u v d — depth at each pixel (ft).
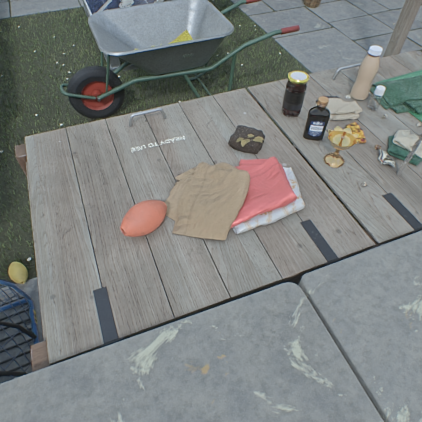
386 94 4.128
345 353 2.262
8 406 2.051
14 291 5.224
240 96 4.216
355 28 11.397
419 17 11.913
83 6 12.297
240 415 2.020
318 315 2.470
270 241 2.894
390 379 2.139
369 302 2.454
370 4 12.606
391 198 3.179
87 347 2.356
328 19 11.827
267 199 2.974
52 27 11.497
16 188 6.972
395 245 2.753
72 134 3.770
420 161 3.449
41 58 10.220
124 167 3.448
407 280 2.561
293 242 2.887
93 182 3.321
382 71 4.570
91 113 8.136
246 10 12.298
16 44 10.737
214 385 2.120
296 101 3.766
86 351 2.355
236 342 2.281
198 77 8.787
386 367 2.183
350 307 2.431
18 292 5.173
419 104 3.959
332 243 2.880
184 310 2.519
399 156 3.492
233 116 3.966
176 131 3.799
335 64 9.963
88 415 2.021
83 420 2.005
